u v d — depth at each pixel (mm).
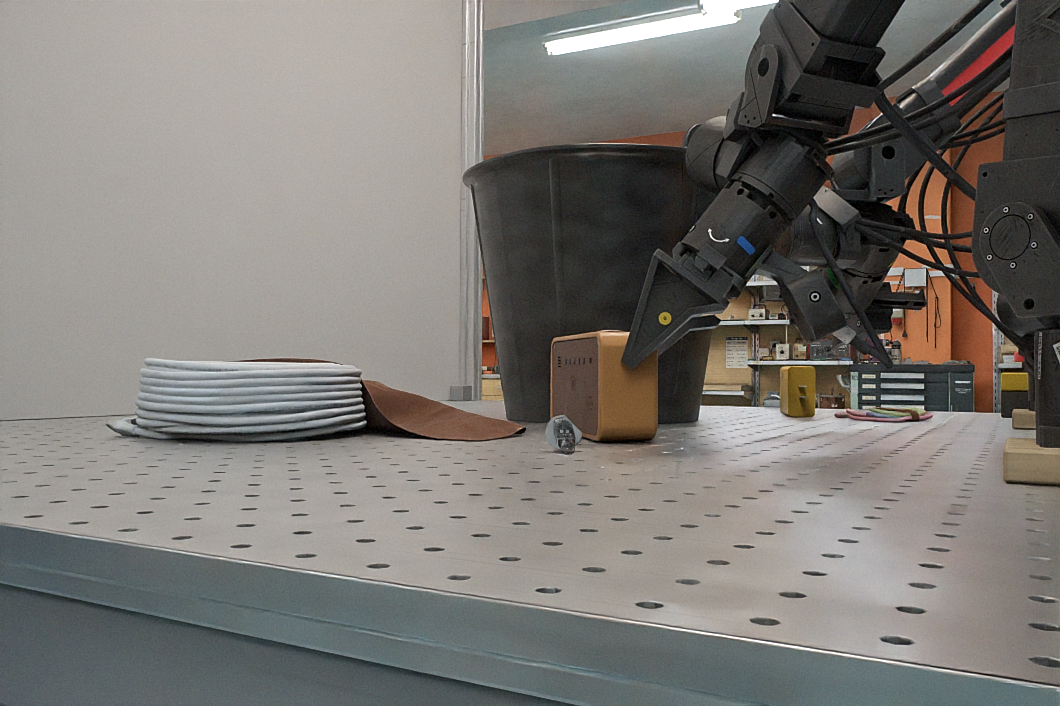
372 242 1359
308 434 643
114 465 471
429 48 1495
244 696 251
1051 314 417
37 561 283
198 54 1073
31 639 301
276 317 1183
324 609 223
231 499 350
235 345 1121
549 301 865
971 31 5371
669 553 251
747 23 5268
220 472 445
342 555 245
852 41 593
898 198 6601
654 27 5175
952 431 792
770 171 633
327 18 1274
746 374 7281
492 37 4934
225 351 1106
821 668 164
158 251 1021
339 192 1294
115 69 975
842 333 640
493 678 200
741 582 216
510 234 884
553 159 842
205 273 1080
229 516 309
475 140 1564
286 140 1201
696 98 6714
